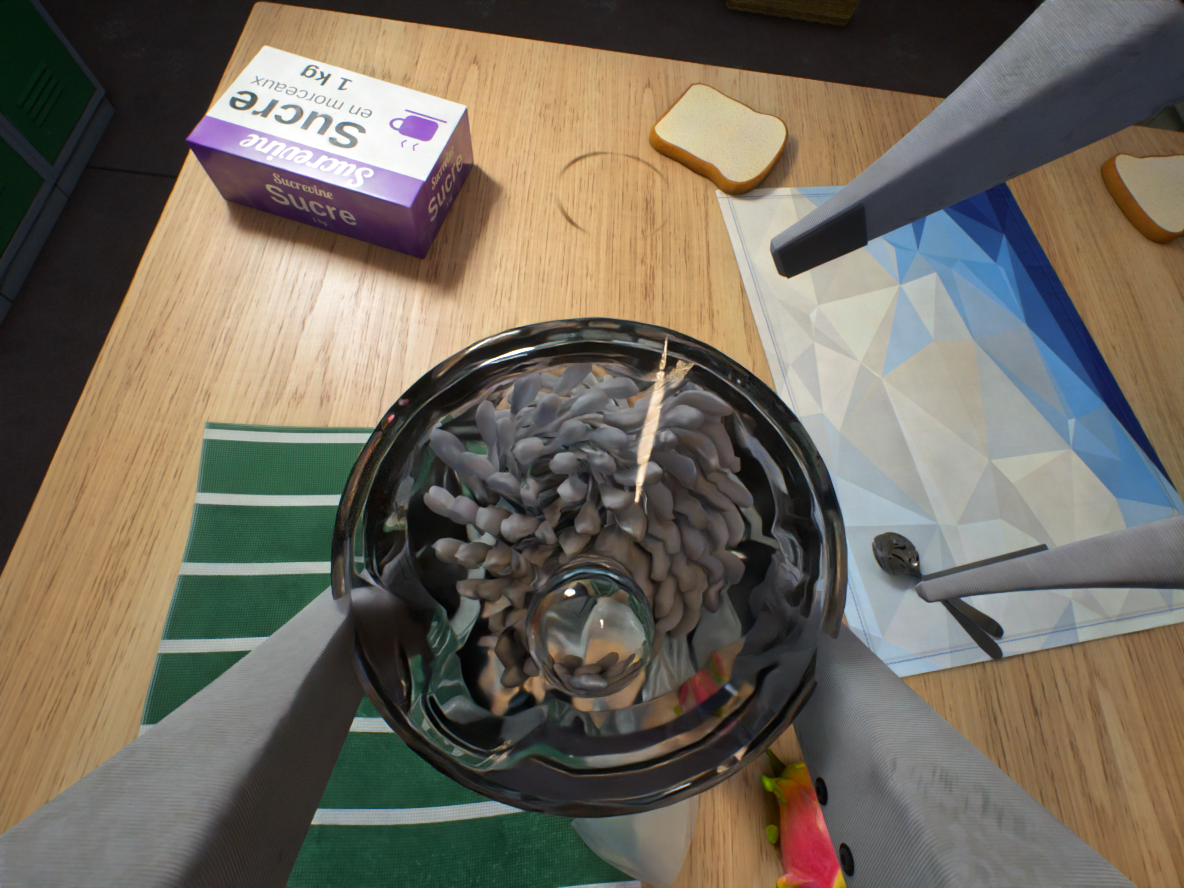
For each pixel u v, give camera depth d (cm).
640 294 46.0
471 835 30.7
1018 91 11.2
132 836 5.1
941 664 37.2
